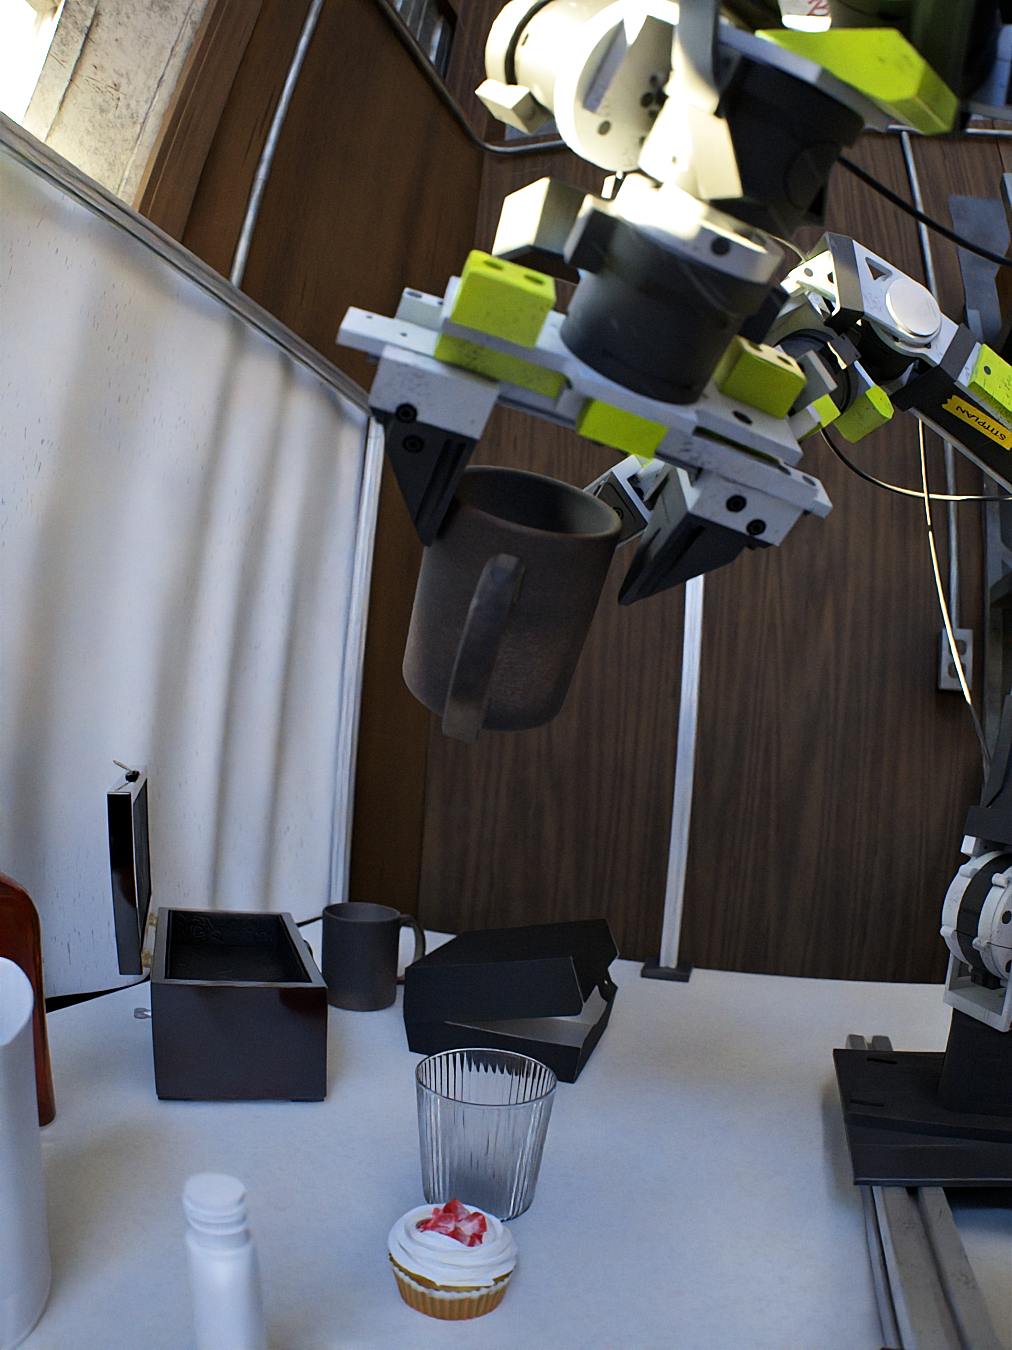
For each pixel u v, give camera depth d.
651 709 1.503
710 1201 0.444
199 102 0.819
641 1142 0.531
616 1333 0.309
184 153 0.819
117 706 0.745
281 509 1.008
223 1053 0.525
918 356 0.457
